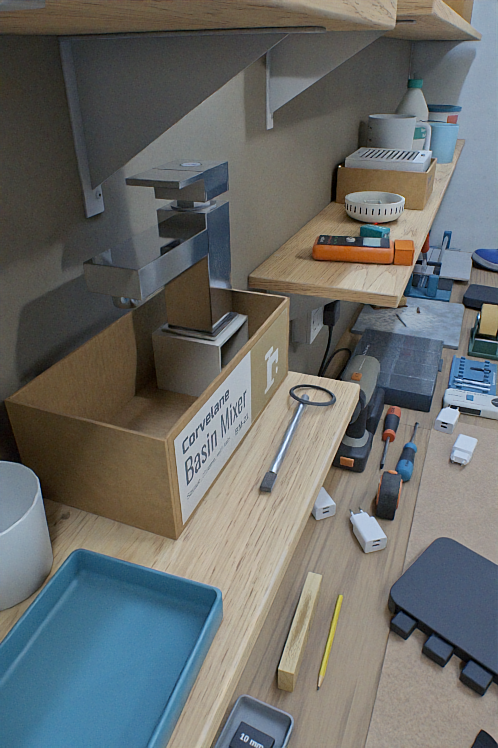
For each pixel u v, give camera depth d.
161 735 0.247
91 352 0.446
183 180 0.394
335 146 1.141
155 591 0.329
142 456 0.341
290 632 0.728
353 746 0.644
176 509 0.360
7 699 0.275
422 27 0.845
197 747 0.258
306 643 0.757
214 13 0.209
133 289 0.371
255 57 0.349
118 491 0.368
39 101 0.377
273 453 0.449
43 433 0.369
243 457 0.445
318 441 0.462
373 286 0.760
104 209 0.467
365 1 0.296
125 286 0.372
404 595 0.787
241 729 0.650
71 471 0.377
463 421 1.210
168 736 0.256
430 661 0.730
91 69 0.394
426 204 1.157
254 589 0.336
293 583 0.849
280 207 0.888
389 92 1.609
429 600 0.779
